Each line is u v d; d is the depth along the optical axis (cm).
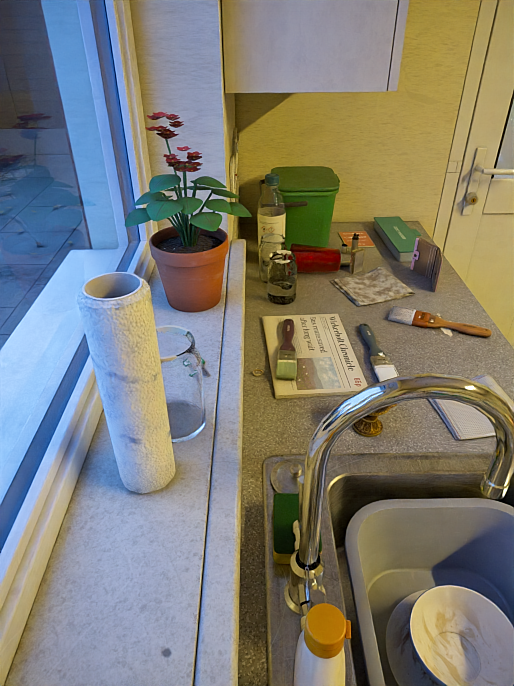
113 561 45.8
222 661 38.9
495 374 102.7
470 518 80.8
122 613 42.0
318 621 41.1
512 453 48.5
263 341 113.0
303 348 109.3
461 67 146.5
